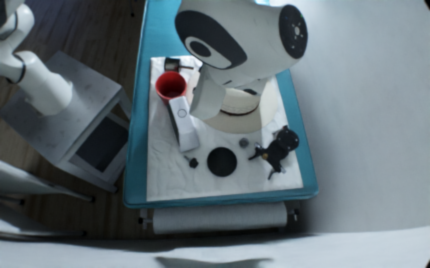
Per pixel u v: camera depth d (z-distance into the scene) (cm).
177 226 77.2
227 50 27.5
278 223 79.8
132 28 183.9
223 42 26.7
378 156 51.5
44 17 189.7
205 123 76.1
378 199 51.3
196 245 71.2
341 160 67.1
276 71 30.4
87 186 129.0
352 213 61.5
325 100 75.1
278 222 79.6
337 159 69.3
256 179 68.9
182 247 65.4
